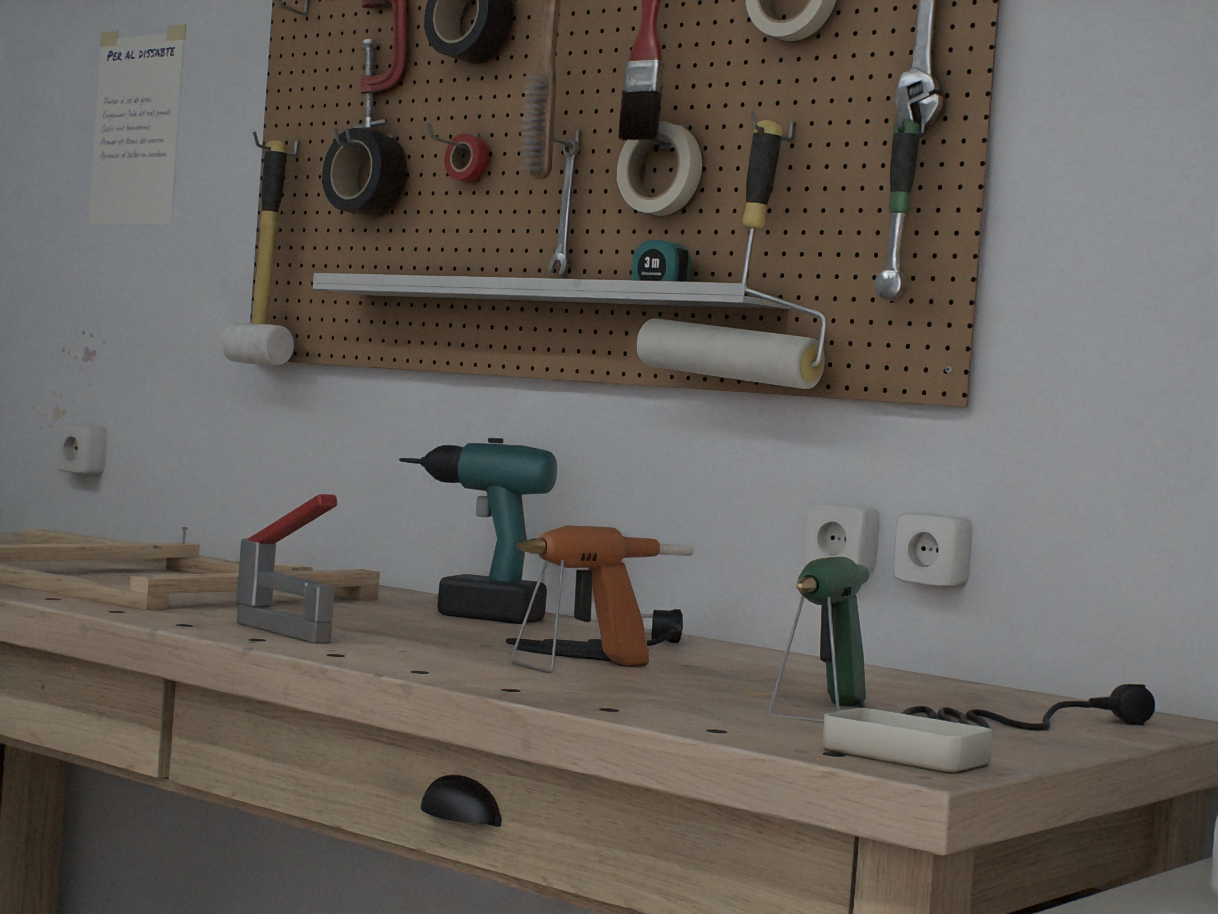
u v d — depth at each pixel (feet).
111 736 7.442
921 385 7.367
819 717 6.111
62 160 10.839
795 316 7.726
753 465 7.918
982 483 7.279
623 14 8.308
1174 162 6.851
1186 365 6.804
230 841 9.819
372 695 6.321
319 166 9.446
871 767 5.294
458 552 8.910
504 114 8.712
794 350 7.372
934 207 7.354
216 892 9.874
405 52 9.038
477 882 8.782
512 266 8.658
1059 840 5.942
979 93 7.250
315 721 6.750
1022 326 7.195
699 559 8.072
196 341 10.089
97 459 10.494
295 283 9.529
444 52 8.671
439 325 8.923
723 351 7.564
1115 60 6.998
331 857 9.367
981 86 7.246
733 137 7.936
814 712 6.207
